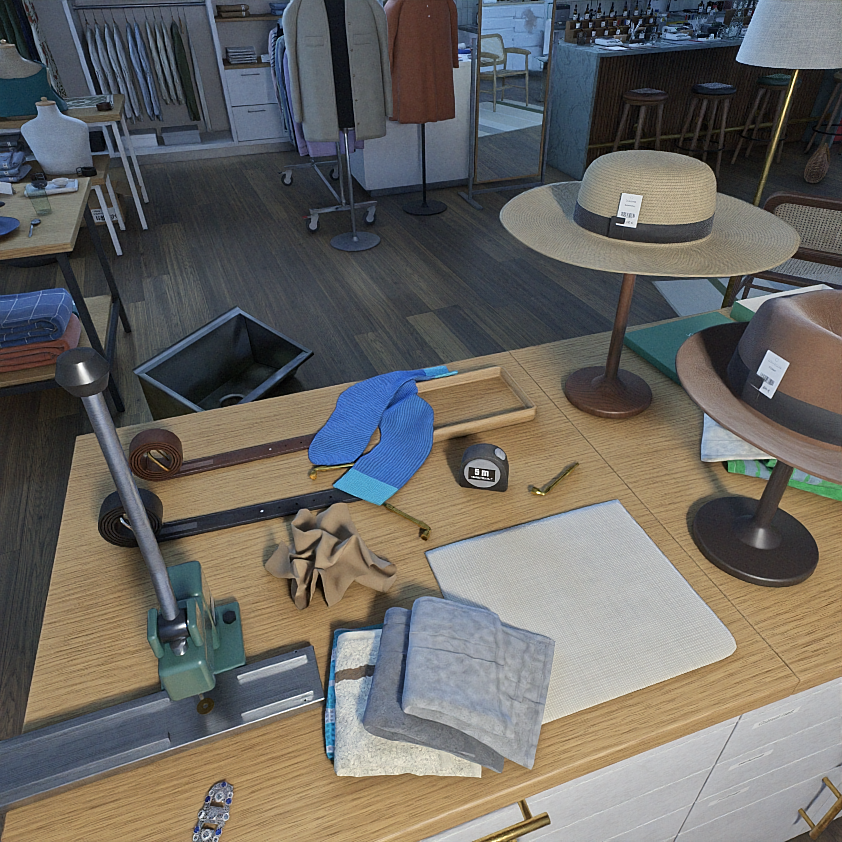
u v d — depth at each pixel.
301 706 0.656
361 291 3.613
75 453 1.020
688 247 0.865
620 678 0.684
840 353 0.599
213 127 6.319
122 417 2.665
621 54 4.709
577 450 1.000
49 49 5.501
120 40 5.521
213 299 3.566
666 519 0.876
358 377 2.880
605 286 3.597
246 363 2.920
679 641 0.717
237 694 0.667
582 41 5.074
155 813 0.591
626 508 0.894
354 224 4.153
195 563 0.679
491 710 0.619
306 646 0.727
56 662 0.719
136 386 2.856
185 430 1.063
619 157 0.886
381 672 0.645
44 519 2.190
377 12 3.433
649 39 5.195
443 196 4.979
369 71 3.547
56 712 0.671
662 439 1.018
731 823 1.083
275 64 4.359
